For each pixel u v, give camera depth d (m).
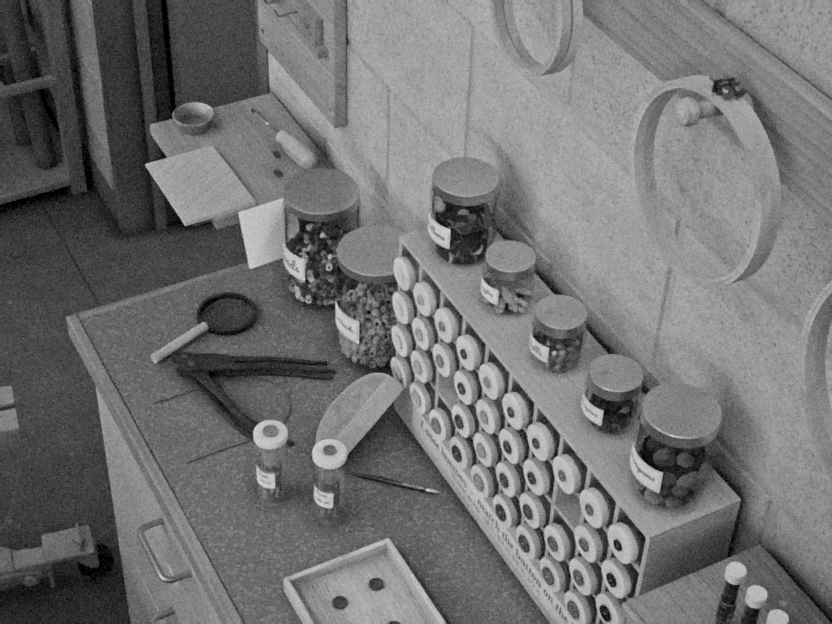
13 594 2.909
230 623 1.757
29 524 3.041
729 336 1.470
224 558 1.828
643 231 1.555
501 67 1.730
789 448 1.434
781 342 1.396
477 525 1.873
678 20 1.361
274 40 2.317
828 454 1.265
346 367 2.083
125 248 3.706
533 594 1.780
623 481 1.535
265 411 2.017
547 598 1.745
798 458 1.426
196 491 1.908
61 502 3.086
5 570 2.841
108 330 2.133
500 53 1.724
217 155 2.306
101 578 2.941
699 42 1.342
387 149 2.098
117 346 2.108
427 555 1.836
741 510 1.542
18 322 3.497
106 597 2.907
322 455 1.801
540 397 1.625
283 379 2.063
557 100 1.642
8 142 3.948
